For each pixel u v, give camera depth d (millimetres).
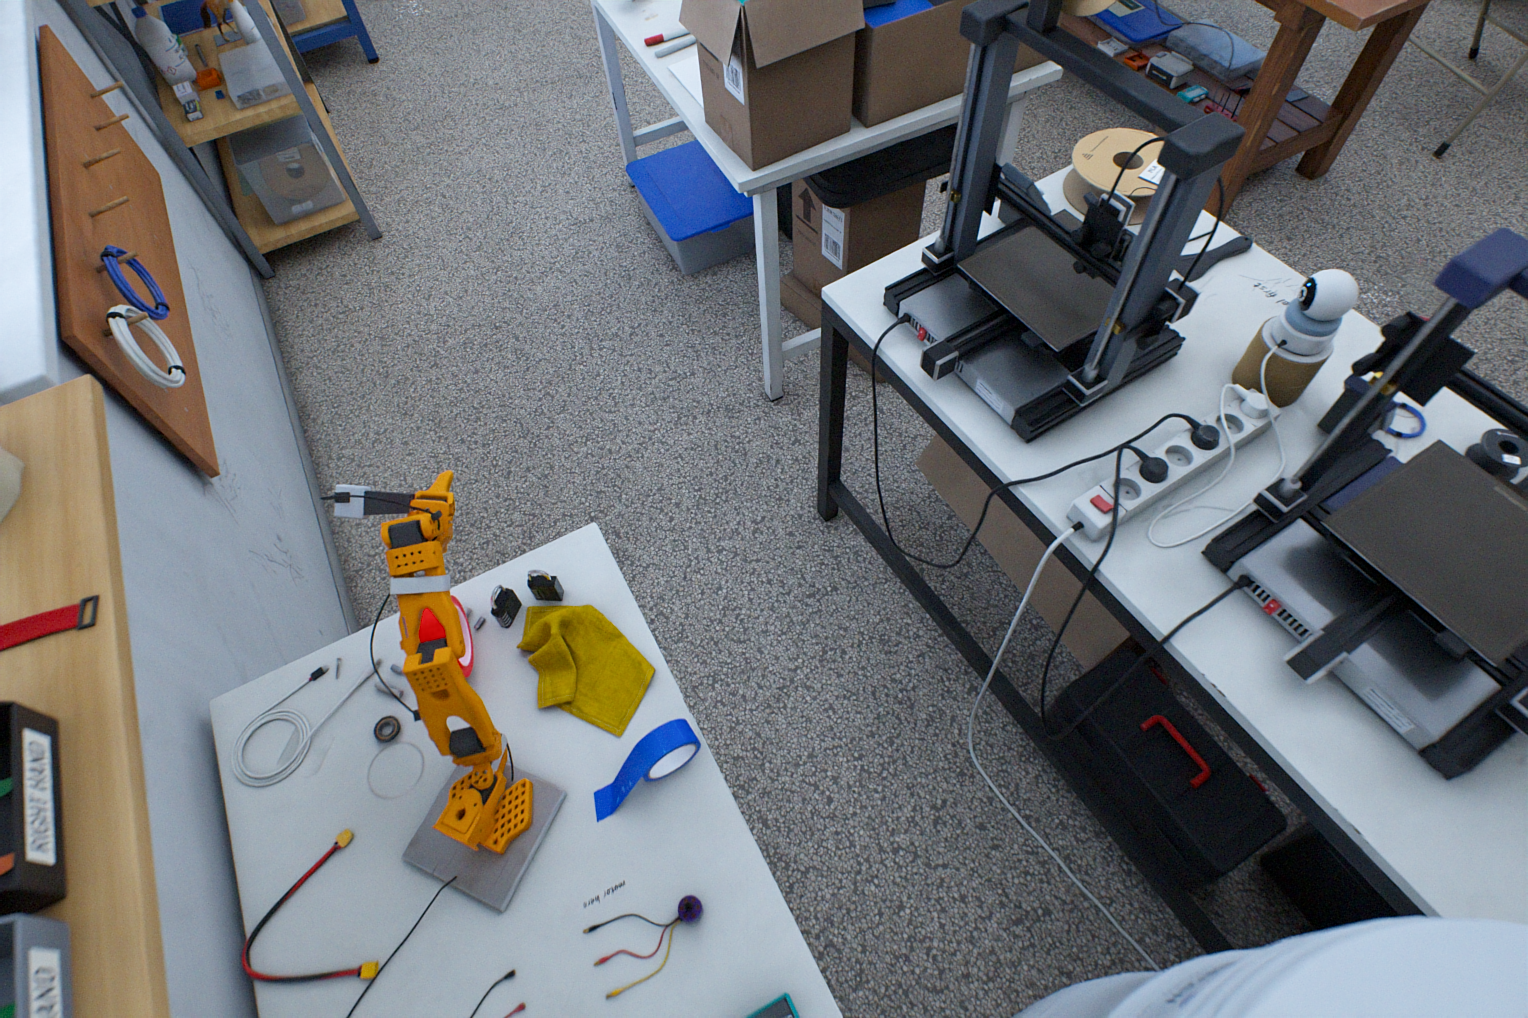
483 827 964
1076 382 1232
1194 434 1214
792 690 1872
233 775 1078
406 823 1031
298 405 2434
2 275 1136
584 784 1043
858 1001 1542
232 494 1634
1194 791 1470
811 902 1636
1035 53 1792
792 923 944
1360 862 978
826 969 1573
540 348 2495
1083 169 1520
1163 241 1023
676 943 940
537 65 3346
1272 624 1098
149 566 1193
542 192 2901
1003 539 1818
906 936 1594
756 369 2395
